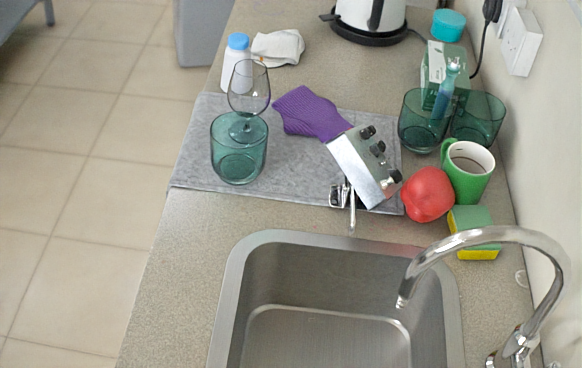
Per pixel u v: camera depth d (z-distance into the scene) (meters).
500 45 1.135
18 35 2.759
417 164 1.023
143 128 2.336
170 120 2.384
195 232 0.874
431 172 0.884
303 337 0.936
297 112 1.067
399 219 0.928
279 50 1.203
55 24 2.849
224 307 0.784
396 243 0.890
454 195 0.894
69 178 2.108
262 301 0.962
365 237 0.896
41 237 1.906
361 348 0.930
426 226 0.923
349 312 0.972
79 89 2.483
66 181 2.096
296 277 0.924
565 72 0.816
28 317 1.688
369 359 0.917
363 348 0.930
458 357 0.757
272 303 0.971
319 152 1.015
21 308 1.707
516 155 0.990
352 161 0.870
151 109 2.423
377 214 0.932
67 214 1.988
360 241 0.886
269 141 1.023
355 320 0.967
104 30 2.833
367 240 0.888
